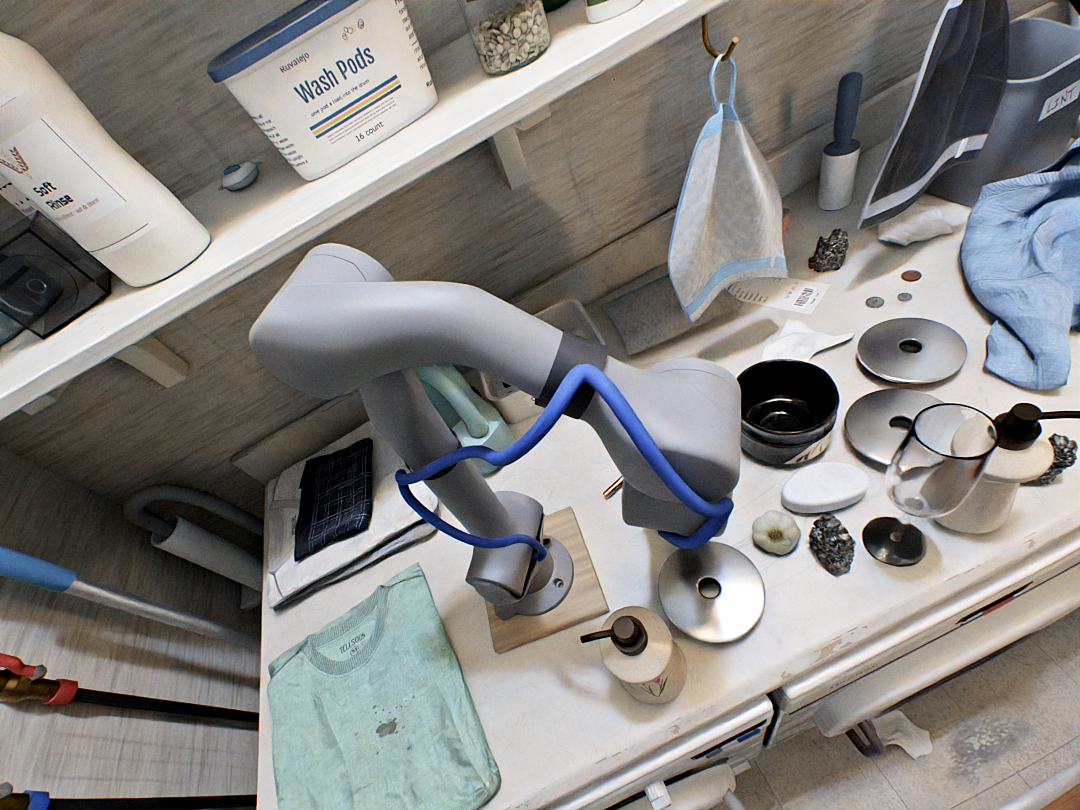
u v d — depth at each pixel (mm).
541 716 551
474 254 813
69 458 809
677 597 550
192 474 914
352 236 728
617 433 270
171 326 725
